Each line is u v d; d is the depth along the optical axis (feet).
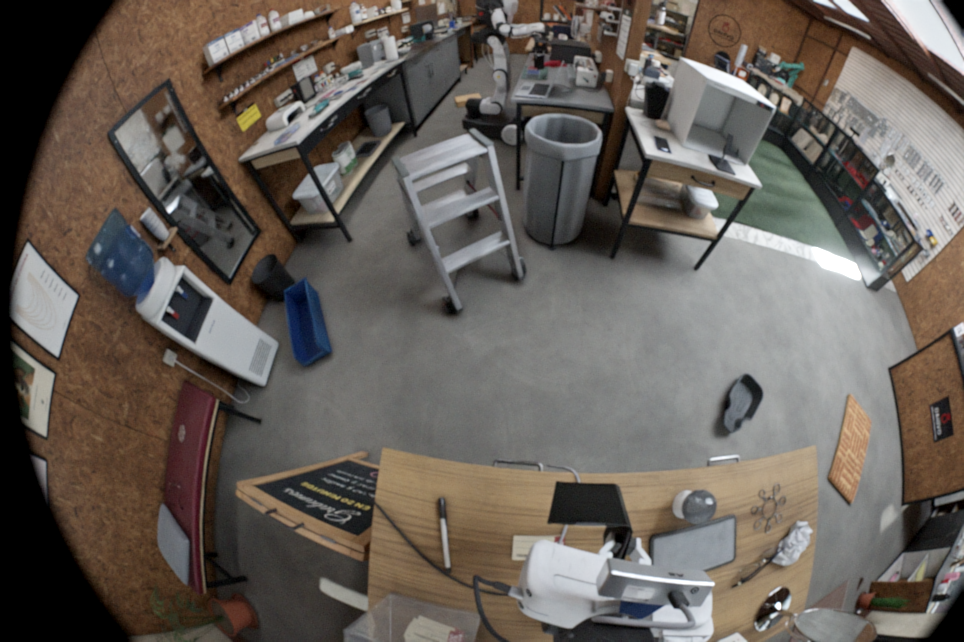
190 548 1.374
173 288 2.152
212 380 3.600
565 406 4.560
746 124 3.662
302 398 4.353
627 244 6.278
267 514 1.331
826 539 2.759
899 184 5.255
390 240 6.193
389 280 5.655
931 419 2.290
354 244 6.146
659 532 1.309
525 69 6.012
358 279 5.659
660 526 1.327
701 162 3.775
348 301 5.391
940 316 3.573
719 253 6.330
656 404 4.571
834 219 7.900
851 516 2.834
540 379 4.773
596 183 6.724
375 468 3.383
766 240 6.750
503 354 4.970
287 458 3.765
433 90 8.963
